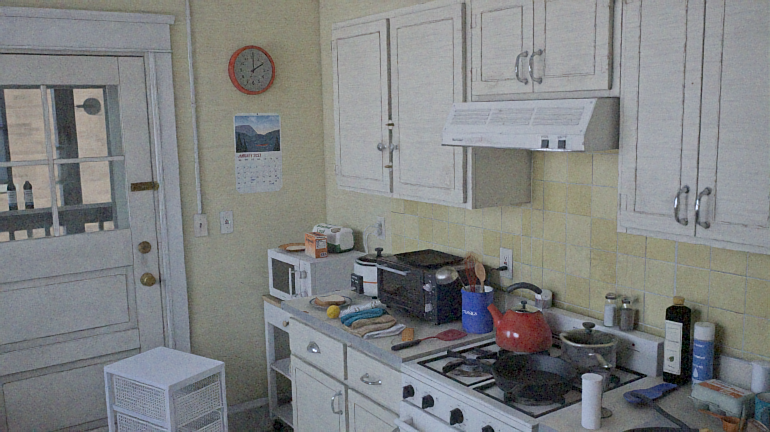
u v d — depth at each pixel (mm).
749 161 1650
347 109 3092
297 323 3105
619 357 2323
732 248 1728
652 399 1974
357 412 2748
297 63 3792
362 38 2937
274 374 3864
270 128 3744
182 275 3540
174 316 3541
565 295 2585
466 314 2660
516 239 2763
